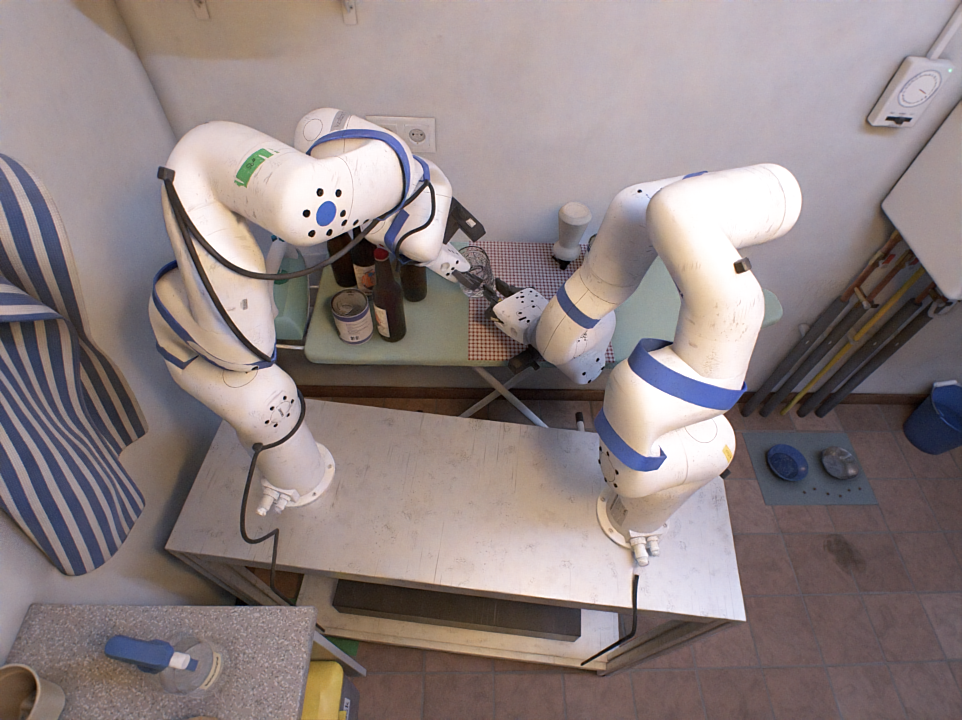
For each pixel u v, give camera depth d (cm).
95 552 84.2
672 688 154.0
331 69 107.1
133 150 103.3
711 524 90.3
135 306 105.4
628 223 62.7
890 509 190.7
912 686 156.8
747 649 161.2
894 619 168.0
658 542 87.1
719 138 120.8
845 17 100.0
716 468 65.9
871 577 175.8
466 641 145.2
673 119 117.0
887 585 174.5
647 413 56.6
